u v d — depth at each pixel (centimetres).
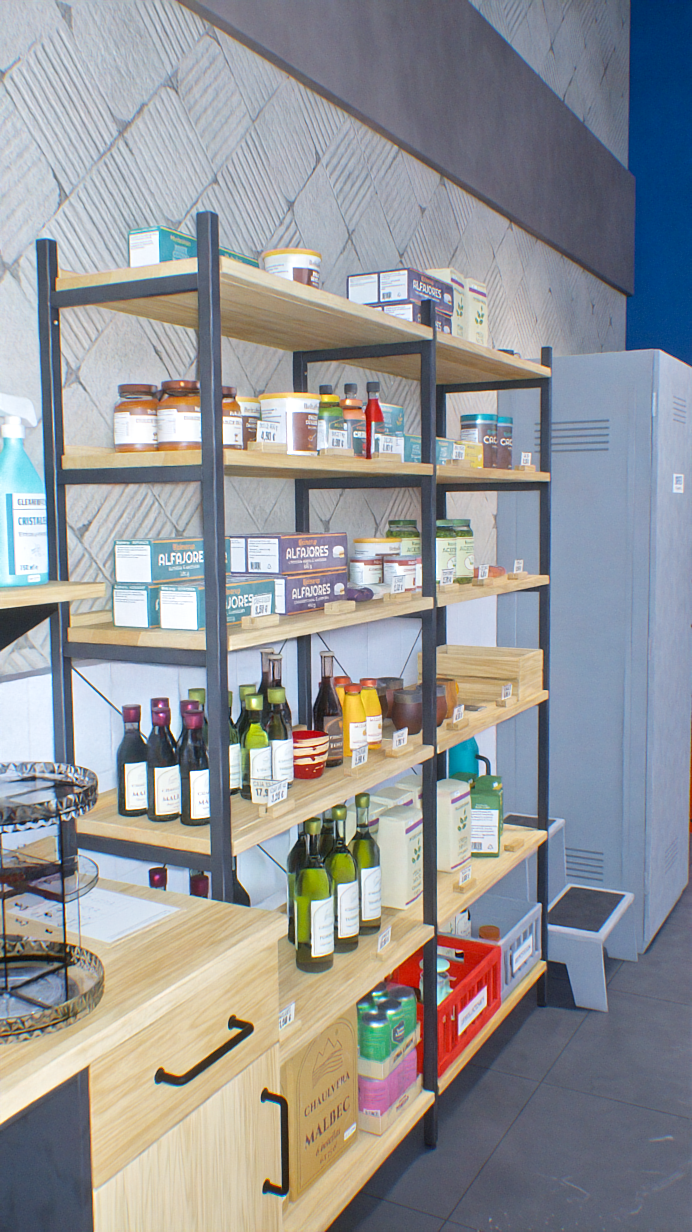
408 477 232.9
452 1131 251.7
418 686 256.3
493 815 283.5
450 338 235.1
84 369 185.1
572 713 353.8
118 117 190.4
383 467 209.1
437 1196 228.0
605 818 351.7
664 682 354.2
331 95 250.1
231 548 198.7
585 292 439.9
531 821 348.7
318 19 241.8
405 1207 224.6
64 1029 125.2
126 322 194.2
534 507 353.7
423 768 237.0
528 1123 254.7
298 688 250.4
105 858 194.5
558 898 339.4
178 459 165.9
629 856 349.0
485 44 327.9
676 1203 224.9
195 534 214.6
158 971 140.6
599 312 458.7
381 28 268.4
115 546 177.5
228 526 224.4
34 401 175.2
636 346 495.0
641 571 339.2
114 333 191.5
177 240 173.8
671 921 377.2
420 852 253.7
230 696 195.2
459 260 325.4
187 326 207.8
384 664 290.7
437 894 258.3
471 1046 262.8
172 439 170.5
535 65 377.9
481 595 256.7
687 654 385.8
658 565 340.4
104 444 190.3
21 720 175.3
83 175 183.2
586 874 356.4
